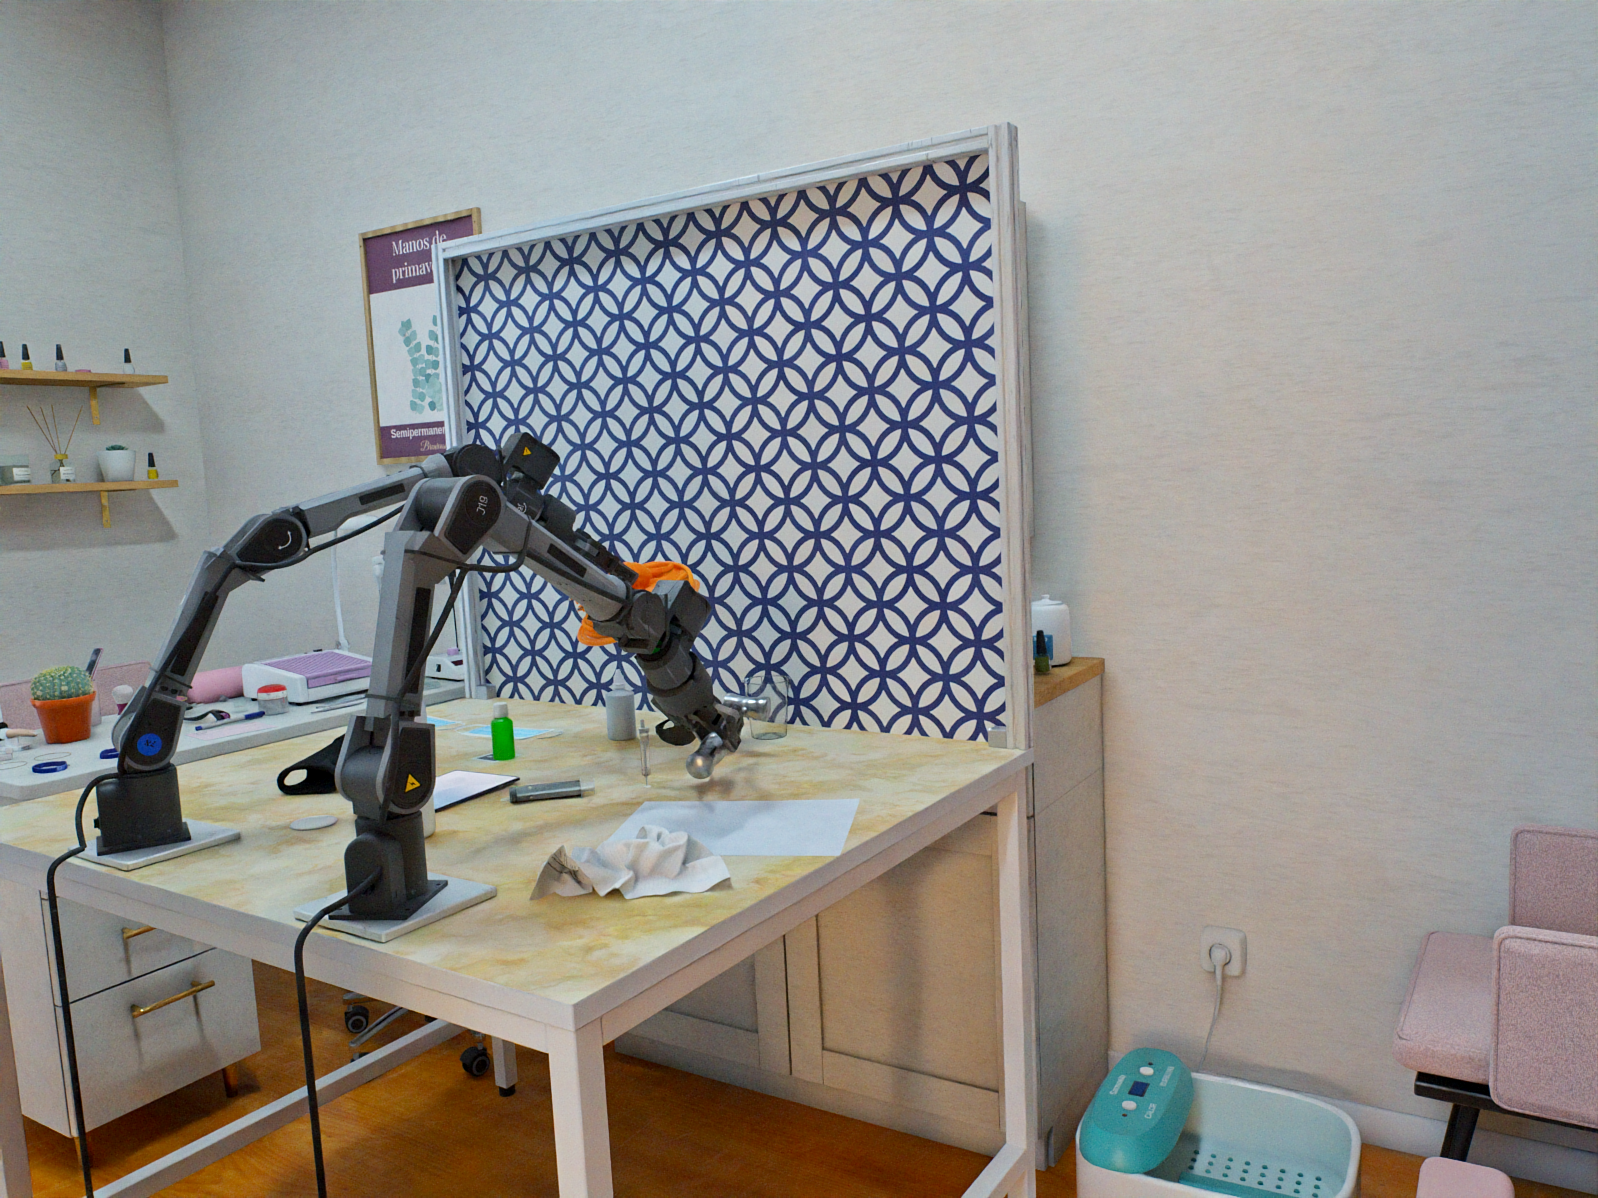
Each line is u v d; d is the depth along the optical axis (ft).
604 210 6.694
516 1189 6.928
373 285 10.585
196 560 12.237
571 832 4.699
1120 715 7.484
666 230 6.595
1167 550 7.213
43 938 6.997
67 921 7.039
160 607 11.923
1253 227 6.748
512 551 4.217
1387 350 6.464
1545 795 6.308
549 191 9.429
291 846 4.680
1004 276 5.481
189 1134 7.677
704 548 6.704
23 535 10.822
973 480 5.764
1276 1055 7.212
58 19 10.980
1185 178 6.910
